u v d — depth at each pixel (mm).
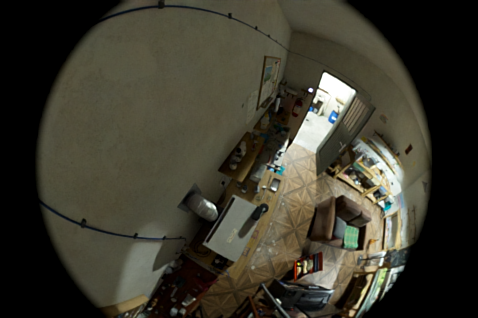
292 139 2822
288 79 1739
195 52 217
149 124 233
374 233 1121
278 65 1036
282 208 1887
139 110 188
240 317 604
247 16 216
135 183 253
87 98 56
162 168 344
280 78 1575
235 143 948
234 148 962
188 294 563
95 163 121
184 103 308
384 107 628
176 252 695
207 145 561
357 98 989
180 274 695
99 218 135
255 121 1248
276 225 1717
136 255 286
